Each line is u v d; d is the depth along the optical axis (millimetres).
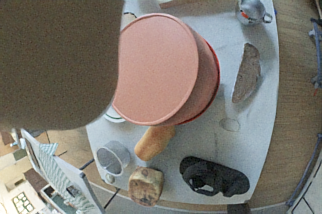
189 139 398
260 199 1183
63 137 1569
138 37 206
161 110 191
